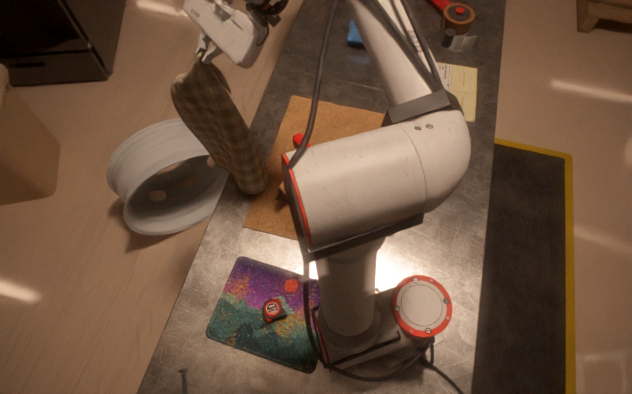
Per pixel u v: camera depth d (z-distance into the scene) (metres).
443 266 1.035
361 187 0.437
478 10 1.466
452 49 1.376
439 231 1.079
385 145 0.453
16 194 1.941
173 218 1.900
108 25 2.371
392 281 1.018
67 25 1.997
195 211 1.950
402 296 0.781
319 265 0.575
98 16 2.253
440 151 0.455
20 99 1.841
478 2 1.486
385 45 0.537
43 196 2.006
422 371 0.924
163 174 1.895
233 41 0.724
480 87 1.302
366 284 0.595
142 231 1.748
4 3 1.864
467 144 0.482
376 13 0.551
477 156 1.184
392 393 0.904
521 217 1.954
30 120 1.900
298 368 0.926
